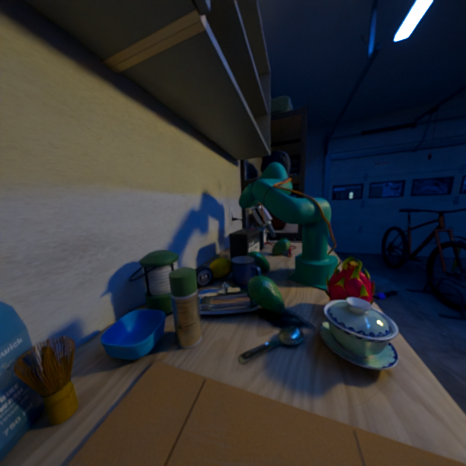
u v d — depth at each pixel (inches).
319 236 20.54
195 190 28.88
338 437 7.30
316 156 141.09
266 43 64.48
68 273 12.79
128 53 13.72
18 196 10.38
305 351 11.94
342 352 11.13
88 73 13.69
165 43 13.04
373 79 86.65
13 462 7.24
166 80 16.80
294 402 8.92
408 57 74.08
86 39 12.46
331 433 7.44
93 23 11.43
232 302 16.77
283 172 26.48
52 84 11.70
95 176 14.36
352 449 6.93
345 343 10.75
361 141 128.59
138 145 18.21
